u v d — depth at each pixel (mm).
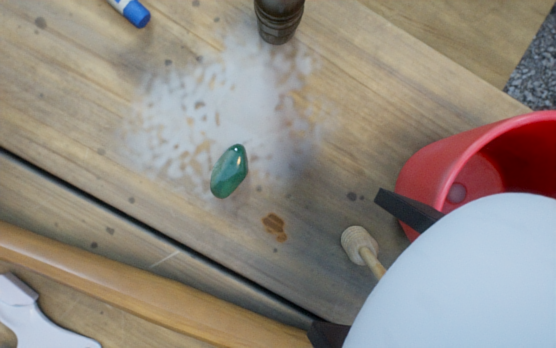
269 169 262
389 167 263
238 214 267
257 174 263
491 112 258
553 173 216
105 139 258
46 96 254
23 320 264
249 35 250
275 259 272
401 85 255
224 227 268
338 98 256
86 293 237
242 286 276
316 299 277
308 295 276
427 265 65
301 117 258
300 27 249
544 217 61
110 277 236
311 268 273
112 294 233
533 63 1035
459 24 1010
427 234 71
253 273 274
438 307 59
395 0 1000
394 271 71
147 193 264
